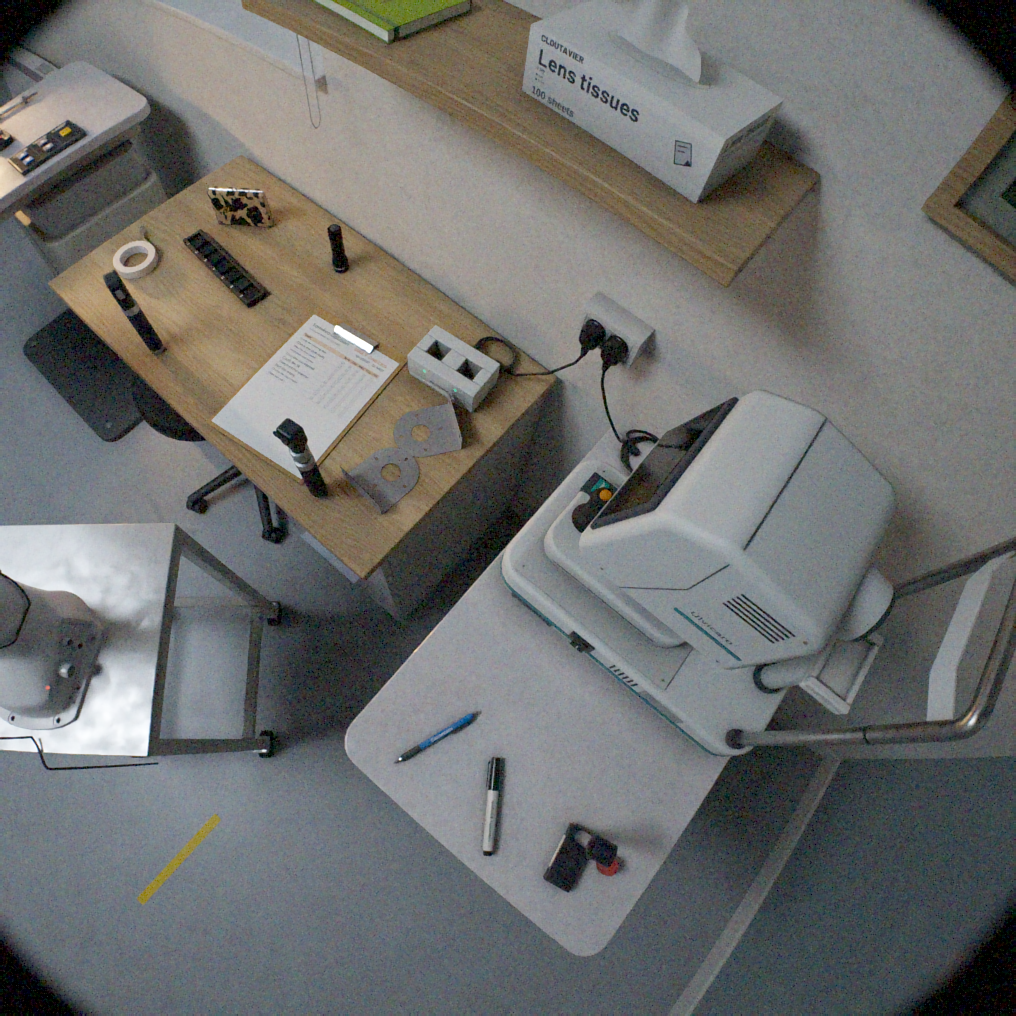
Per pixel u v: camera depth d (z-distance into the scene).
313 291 1.163
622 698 0.875
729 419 0.569
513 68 0.582
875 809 1.273
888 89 0.463
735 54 0.533
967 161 0.446
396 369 1.105
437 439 1.058
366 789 1.480
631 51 0.498
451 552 1.486
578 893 0.766
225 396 1.053
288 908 1.351
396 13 0.583
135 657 0.862
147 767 1.440
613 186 0.519
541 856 0.781
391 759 0.812
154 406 1.229
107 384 1.827
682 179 0.513
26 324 1.921
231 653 1.577
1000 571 0.755
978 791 1.024
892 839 1.152
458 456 1.050
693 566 0.531
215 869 1.366
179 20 1.074
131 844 1.363
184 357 1.077
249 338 1.106
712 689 0.808
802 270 0.663
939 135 0.461
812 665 0.655
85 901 1.292
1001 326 0.543
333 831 1.433
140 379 1.251
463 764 0.819
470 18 0.618
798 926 1.204
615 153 0.539
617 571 0.652
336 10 0.598
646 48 0.496
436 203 1.018
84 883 1.309
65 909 1.275
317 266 1.189
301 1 0.610
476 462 1.056
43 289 1.985
